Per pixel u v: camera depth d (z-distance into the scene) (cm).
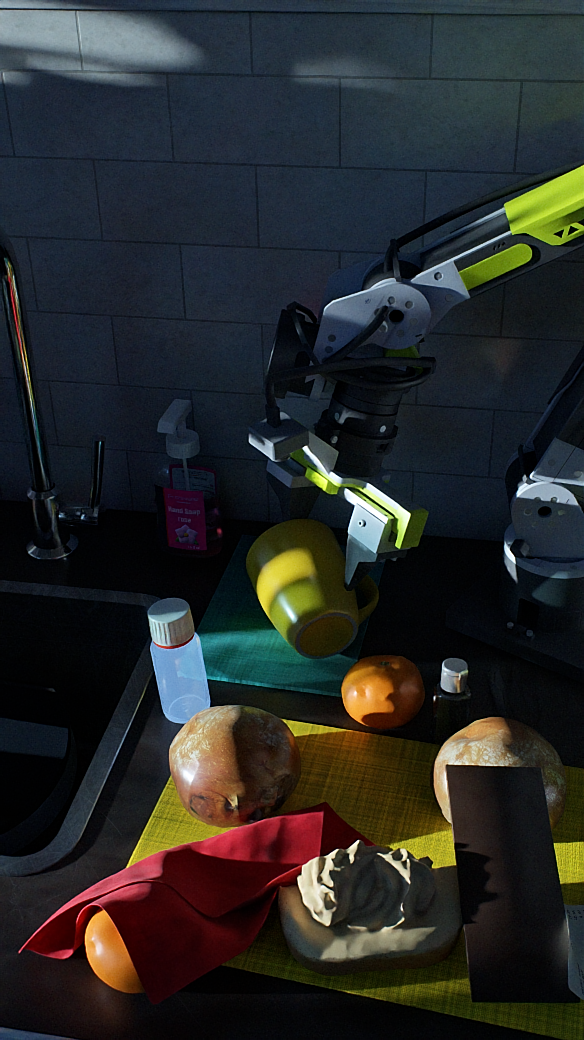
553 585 99.7
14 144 104.3
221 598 109.6
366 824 85.7
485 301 104.3
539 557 100.9
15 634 114.2
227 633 105.0
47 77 100.5
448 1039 71.3
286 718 96.0
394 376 92.1
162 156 102.4
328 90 96.8
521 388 108.2
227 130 100.1
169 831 85.5
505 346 106.2
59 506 114.3
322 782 89.4
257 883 81.0
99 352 114.2
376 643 104.1
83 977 75.4
